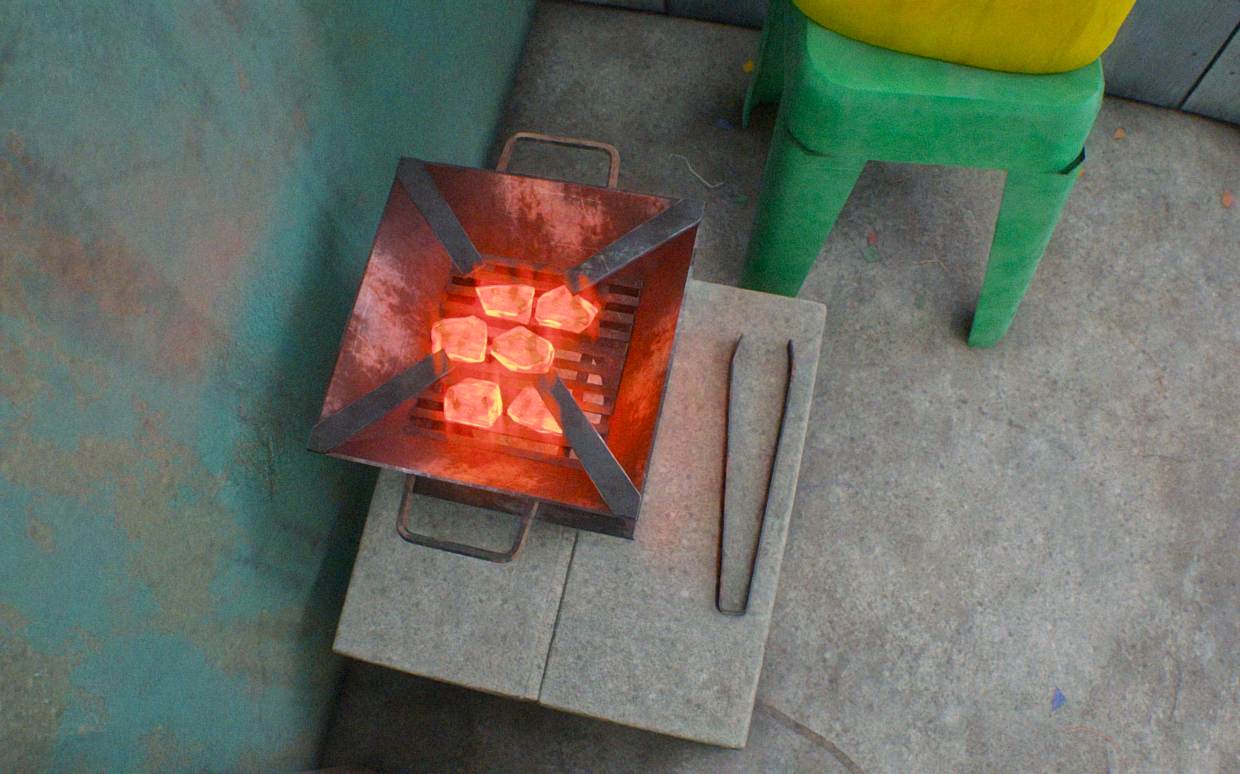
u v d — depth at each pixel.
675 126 1.259
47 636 0.555
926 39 0.732
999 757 1.011
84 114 0.503
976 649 1.046
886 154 0.818
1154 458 1.086
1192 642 1.023
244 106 0.666
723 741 0.853
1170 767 0.987
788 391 0.928
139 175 0.566
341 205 0.862
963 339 1.147
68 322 0.529
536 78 1.299
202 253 0.657
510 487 0.720
